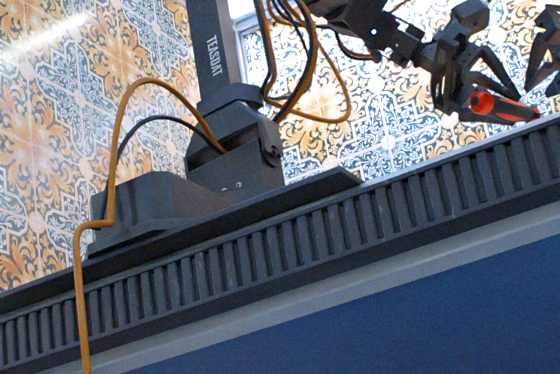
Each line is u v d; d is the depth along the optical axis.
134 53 1.927
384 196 0.770
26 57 1.640
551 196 0.727
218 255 0.826
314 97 2.150
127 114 1.839
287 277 0.792
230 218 0.855
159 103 1.945
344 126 2.097
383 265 0.800
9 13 1.639
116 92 1.832
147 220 0.884
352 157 2.069
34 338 0.891
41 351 0.888
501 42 1.982
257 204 0.838
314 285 0.823
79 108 1.720
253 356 1.063
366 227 0.770
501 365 1.254
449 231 0.757
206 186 1.090
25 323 0.903
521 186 0.724
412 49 1.422
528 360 1.253
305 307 0.839
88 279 0.928
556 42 1.282
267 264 0.805
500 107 1.371
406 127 2.030
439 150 1.982
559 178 0.708
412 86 2.048
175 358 1.031
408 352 1.137
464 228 0.756
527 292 1.009
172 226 0.874
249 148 1.067
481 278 0.950
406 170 0.815
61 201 1.598
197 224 0.858
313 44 1.136
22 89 1.605
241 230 0.873
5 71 1.583
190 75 2.084
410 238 0.758
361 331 1.041
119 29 1.909
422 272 0.806
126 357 0.891
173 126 1.962
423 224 0.748
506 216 0.748
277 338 1.020
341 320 0.999
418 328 1.061
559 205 0.746
